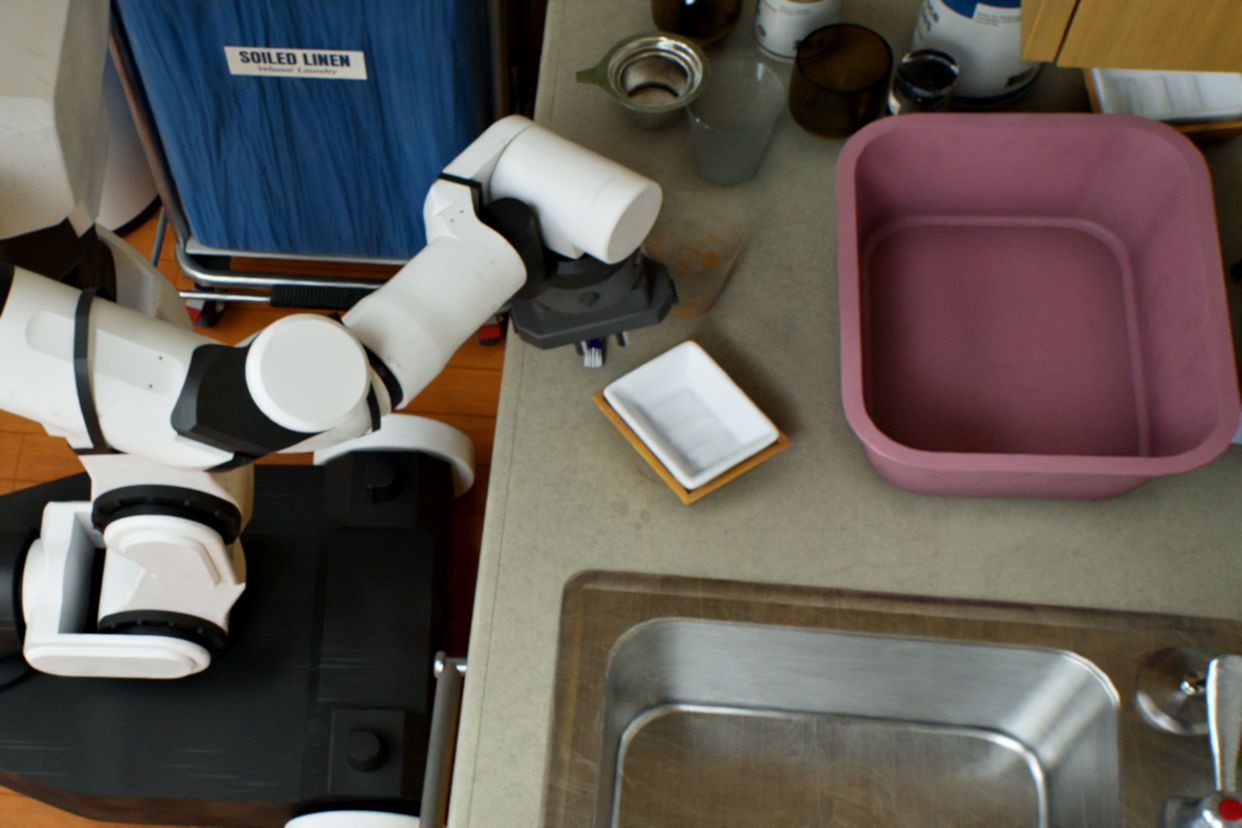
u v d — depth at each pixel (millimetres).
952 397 1553
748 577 1507
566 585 1517
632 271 1421
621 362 1604
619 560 1525
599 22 1763
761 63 1723
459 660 1624
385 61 2142
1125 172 1553
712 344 1602
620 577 1514
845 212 1511
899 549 1504
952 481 1472
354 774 2182
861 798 1590
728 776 1610
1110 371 1548
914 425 1546
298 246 2532
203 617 2163
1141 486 1505
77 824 2412
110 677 2313
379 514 2323
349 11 2073
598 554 1529
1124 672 1438
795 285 1618
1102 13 1096
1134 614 1456
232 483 1866
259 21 2105
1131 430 1524
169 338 1199
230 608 2137
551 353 1615
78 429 1201
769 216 1651
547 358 1613
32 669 2315
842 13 1737
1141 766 1406
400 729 2200
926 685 1540
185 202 2490
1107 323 1568
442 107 2203
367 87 2192
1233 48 1109
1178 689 1420
